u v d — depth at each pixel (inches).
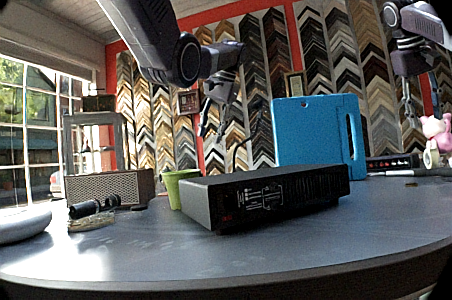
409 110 19.91
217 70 21.29
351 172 25.94
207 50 18.11
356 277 7.19
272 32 87.76
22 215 13.65
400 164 30.16
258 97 88.82
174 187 19.46
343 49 78.51
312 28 81.97
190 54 15.07
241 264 8.84
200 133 29.67
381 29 74.48
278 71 86.25
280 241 10.76
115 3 10.44
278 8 86.88
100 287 7.62
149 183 24.38
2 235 11.51
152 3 11.05
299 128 25.69
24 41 72.79
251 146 90.48
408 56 17.32
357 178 25.56
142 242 12.32
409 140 71.42
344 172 16.50
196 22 99.23
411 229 9.62
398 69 18.86
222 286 7.36
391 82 73.84
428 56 15.53
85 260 10.10
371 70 75.38
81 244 12.38
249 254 9.70
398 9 15.86
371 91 75.33
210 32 95.14
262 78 88.24
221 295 7.30
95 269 9.13
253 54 89.37
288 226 12.81
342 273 7.23
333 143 25.68
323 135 25.70
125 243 12.30
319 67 81.39
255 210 12.83
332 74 80.59
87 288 7.54
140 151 107.06
